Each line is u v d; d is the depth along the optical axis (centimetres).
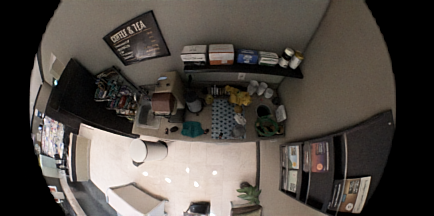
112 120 113.9
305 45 50.8
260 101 106.8
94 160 149.5
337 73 28.2
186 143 179.7
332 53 28.4
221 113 103.6
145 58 72.1
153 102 69.2
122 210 58.5
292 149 69.1
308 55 51.7
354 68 14.6
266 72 62.2
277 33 50.0
